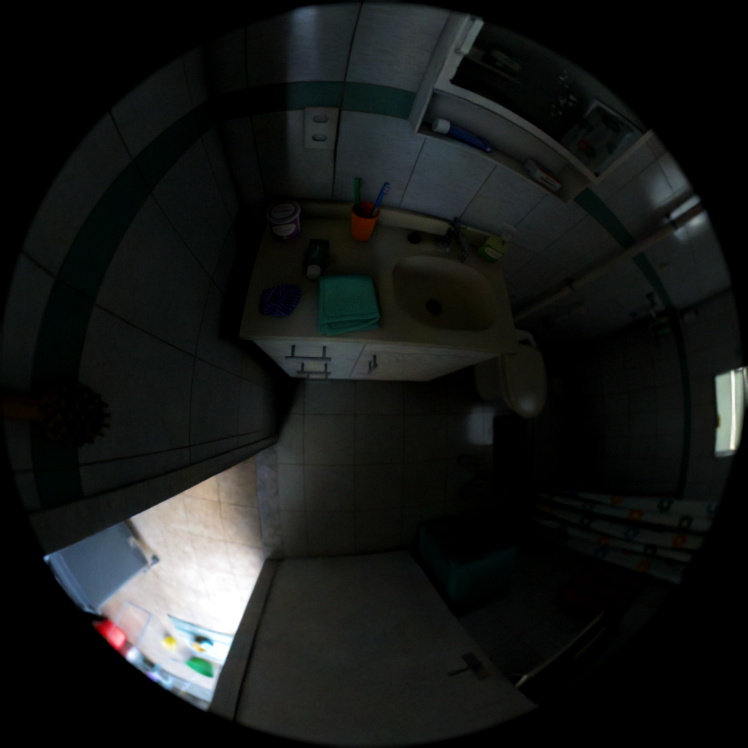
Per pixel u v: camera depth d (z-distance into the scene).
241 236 0.567
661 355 0.806
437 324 0.722
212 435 0.500
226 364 0.596
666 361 0.754
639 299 0.706
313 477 1.243
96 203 0.074
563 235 0.538
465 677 0.227
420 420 1.410
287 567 0.991
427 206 0.560
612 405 1.338
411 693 0.200
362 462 1.307
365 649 0.436
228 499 1.122
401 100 0.234
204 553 0.995
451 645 0.408
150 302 0.251
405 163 0.413
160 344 0.294
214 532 1.052
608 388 1.399
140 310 0.230
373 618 0.625
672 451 0.603
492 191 0.458
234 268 0.571
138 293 0.217
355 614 0.652
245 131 0.266
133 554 0.662
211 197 0.342
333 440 1.301
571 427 1.667
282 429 1.260
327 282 0.516
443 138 0.272
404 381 1.434
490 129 0.263
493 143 0.300
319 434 1.293
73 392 0.098
